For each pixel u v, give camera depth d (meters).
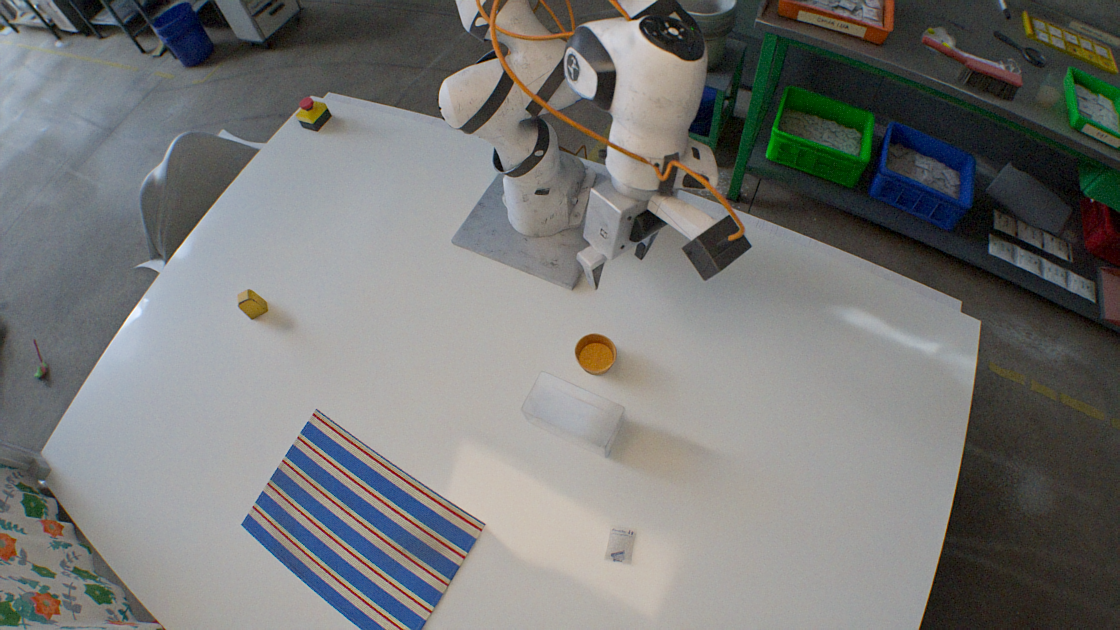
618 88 0.517
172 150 1.948
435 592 0.799
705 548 0.802
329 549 0.841
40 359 1.925
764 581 0.766
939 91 1.186
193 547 0.853
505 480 0.882
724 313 0.988
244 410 0.980
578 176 1.077
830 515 0.801
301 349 1.032
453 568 0.816
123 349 1.080
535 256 1.062
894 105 1.919
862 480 0.820
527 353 0.986
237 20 2.693
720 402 0.911
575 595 0.786
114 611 0.752
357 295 1.079
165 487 0.913
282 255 1.152
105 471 0.936
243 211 1.236
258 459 0.929
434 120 1.308
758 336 0.960
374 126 1.321
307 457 0.922
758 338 0.958
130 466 0.938
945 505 0.779
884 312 0.956
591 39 0.518
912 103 1.862
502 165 0.958
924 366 0.898
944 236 1.661
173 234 2.097
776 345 0.949
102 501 0.904
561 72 0.770
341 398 0.975
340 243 1.148
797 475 0.838
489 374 0.973
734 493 0.837
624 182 0.583
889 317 0.951
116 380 1.041
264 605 0.800
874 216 1.721
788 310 0.978
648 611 0.765
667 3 0.562
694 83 0.479
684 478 0.858
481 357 0.990
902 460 0.825
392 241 1.134
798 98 1.850
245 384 1.007
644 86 0.483
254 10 2.633
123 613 0.769
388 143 1.283
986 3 1.311
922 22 1.258
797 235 1.056
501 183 1.159
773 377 0.922
